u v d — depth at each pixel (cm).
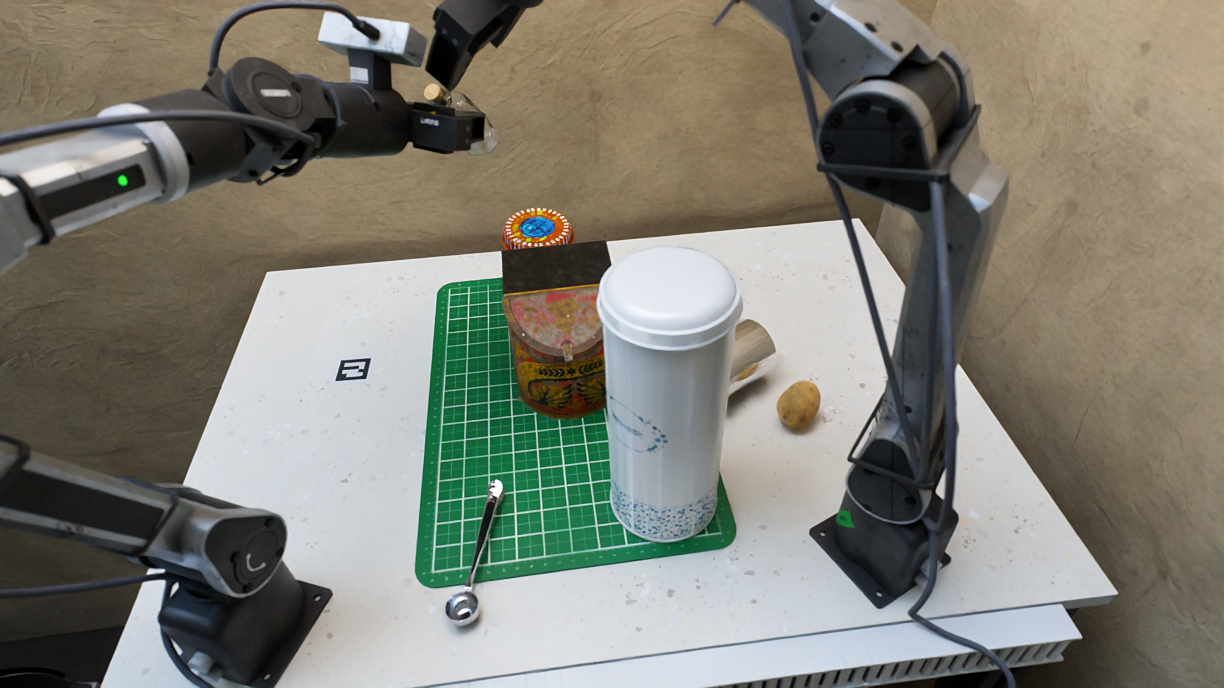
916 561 60.0
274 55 85.8
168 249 100.9
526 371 76.2
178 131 43.1
